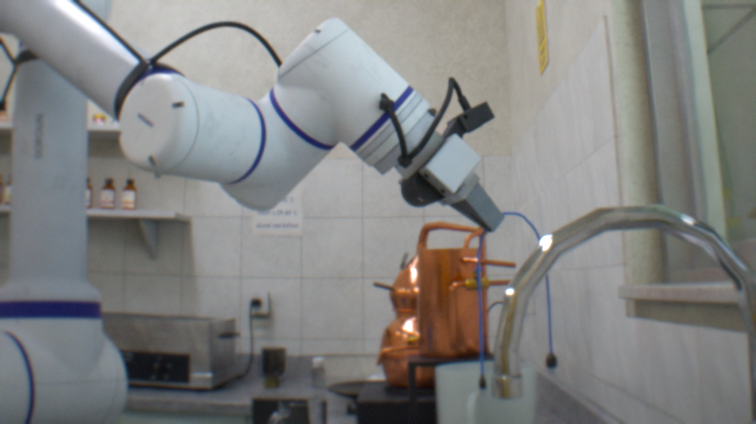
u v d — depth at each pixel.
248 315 2.472
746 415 0.677
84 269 1.094
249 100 0.871
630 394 1.097
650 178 1.184
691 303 0.871
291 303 2.491
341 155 2.670
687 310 0.884
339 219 2.590
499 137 2.706
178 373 1.964
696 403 0.817
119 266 2.507
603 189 1.307
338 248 2.557
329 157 2.666
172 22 2.814
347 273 2.530
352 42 0.891
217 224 2.570
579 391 1.474
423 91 2.754
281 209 2.592
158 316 2.279
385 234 2.578
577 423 1.378
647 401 1.008
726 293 0.703
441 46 2.811
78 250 1.089
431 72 2.778
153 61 0.850
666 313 0.964
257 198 0.898
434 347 1.366
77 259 1.081
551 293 1.831
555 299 1.773
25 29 0.973
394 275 2.533
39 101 1.132
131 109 0.785
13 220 1.071
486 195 0.905
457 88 0.954
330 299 2.499
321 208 2.601
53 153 1.110
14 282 1.027
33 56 1.157
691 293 0.801
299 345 2.445
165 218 2.433
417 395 1.571
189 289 2.492
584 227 0.569
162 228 2.558
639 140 1.204
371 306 2.496
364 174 2.644
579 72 1.509
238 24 0.893
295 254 2.546
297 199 2.605
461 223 2.597
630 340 1.111
